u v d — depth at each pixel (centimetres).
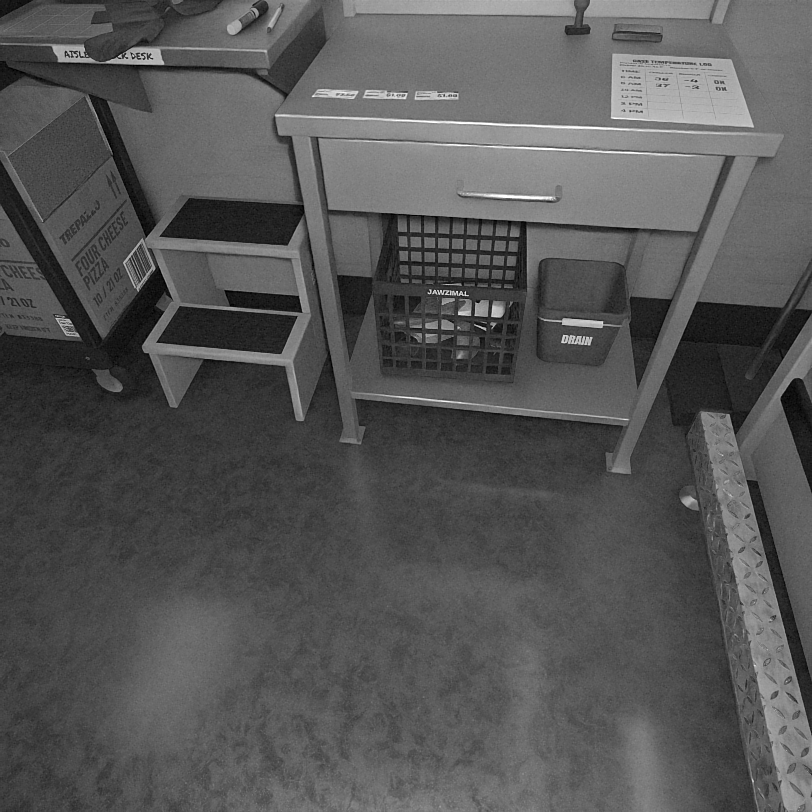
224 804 105.2
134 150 161.8
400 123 91.0
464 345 137.7
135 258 166.3
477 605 127.8
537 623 124.9
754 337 175.4
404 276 163.3
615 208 97.0
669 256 160.2
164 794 106.5
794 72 123.7
